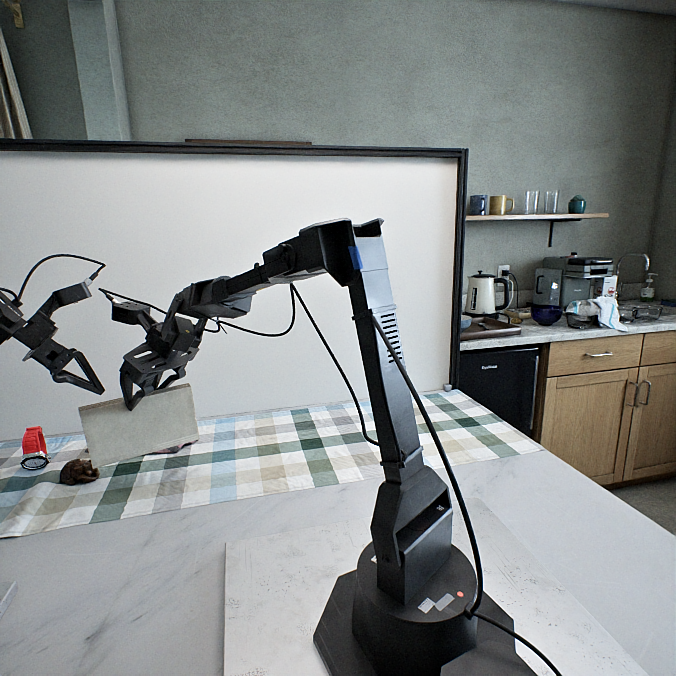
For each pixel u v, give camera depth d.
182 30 1.771
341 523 0.645
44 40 1.669
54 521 0.689
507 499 0.718
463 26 2.039
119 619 0.510
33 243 0.906
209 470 0.830
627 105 2.343
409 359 1.178
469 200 2.244
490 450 0.877
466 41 2.058
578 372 1.917
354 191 1.040
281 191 1.000
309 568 0.559
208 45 1.805
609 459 2.094
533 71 2.172
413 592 0.413
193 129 1.861
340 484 0.773
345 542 0.605
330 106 1.975
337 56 1.935
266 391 1.101
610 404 2.015
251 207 0.992
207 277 1.004
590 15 2.178
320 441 0.933
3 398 0.959
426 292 1.145
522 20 2.101
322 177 1.015
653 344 1.988
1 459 0.893
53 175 0.887
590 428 2.019
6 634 0.494
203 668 0.449
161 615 0.514
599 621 0.491
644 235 2.564
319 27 1.891
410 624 0.388
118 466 0.850
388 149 1.017
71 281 0.939
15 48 1.653
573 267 2.152
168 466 0.848
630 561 0.578
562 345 1.863
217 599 0.534
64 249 0.922
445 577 0.435
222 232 0.990
